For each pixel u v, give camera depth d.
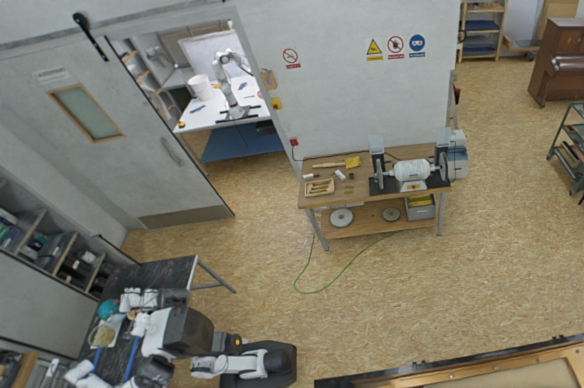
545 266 3.026
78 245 2.514
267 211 3.523
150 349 1.373
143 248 3.221
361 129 2.844
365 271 3.022
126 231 3.359
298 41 2.107
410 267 3.044
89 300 2.355
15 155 2.127
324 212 3.212
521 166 3.939
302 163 2.826
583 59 4.213
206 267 2.458
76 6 1.586
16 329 1.722
